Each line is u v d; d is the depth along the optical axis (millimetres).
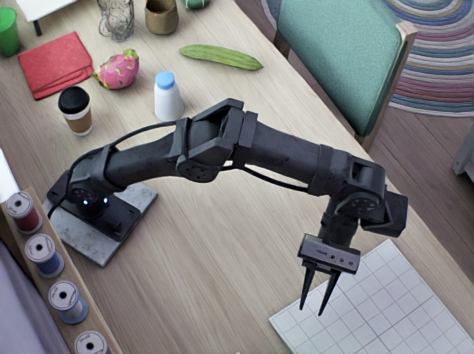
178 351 1124
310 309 1156
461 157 2114
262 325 1149
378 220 1002
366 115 1504
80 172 1124
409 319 1145
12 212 667
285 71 1441
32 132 1358
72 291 624
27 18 1432
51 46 1471
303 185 1294
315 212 1264
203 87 1417
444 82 2389
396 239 1235
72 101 1268
